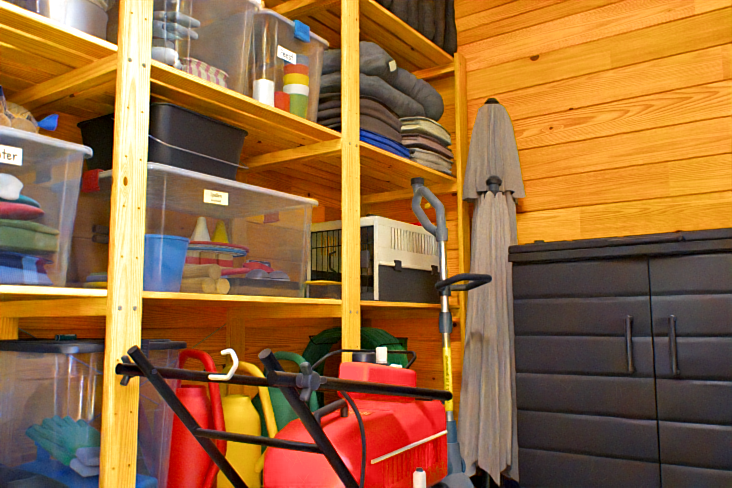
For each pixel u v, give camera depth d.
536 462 1.907
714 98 2.147
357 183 1.951
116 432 1.229
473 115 2.659
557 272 1.925
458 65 2.599
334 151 1.954
